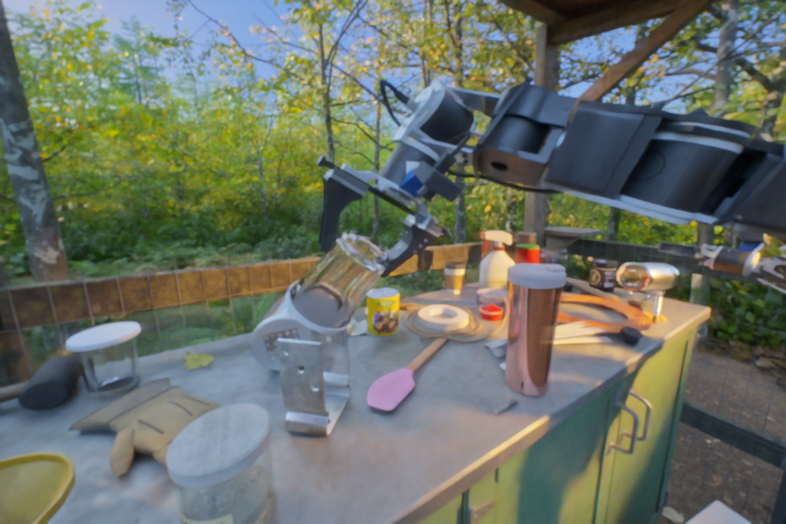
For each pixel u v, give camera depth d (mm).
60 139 4702
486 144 282
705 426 1088
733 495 1111
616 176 251
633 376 637
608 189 256
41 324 587
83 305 615
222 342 672
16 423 434
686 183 229
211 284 731
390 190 309
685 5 828
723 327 2325
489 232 920
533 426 417
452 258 1143
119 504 316
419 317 769
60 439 403
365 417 436
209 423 291
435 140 319
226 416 300
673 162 230
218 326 2656
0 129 1302
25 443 397
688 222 243
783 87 2439
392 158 316
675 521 1022
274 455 373
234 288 759
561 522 568
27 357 632
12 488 243
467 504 390
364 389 500
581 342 637
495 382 513
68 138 4905
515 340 475
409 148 307
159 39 3478
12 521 233
